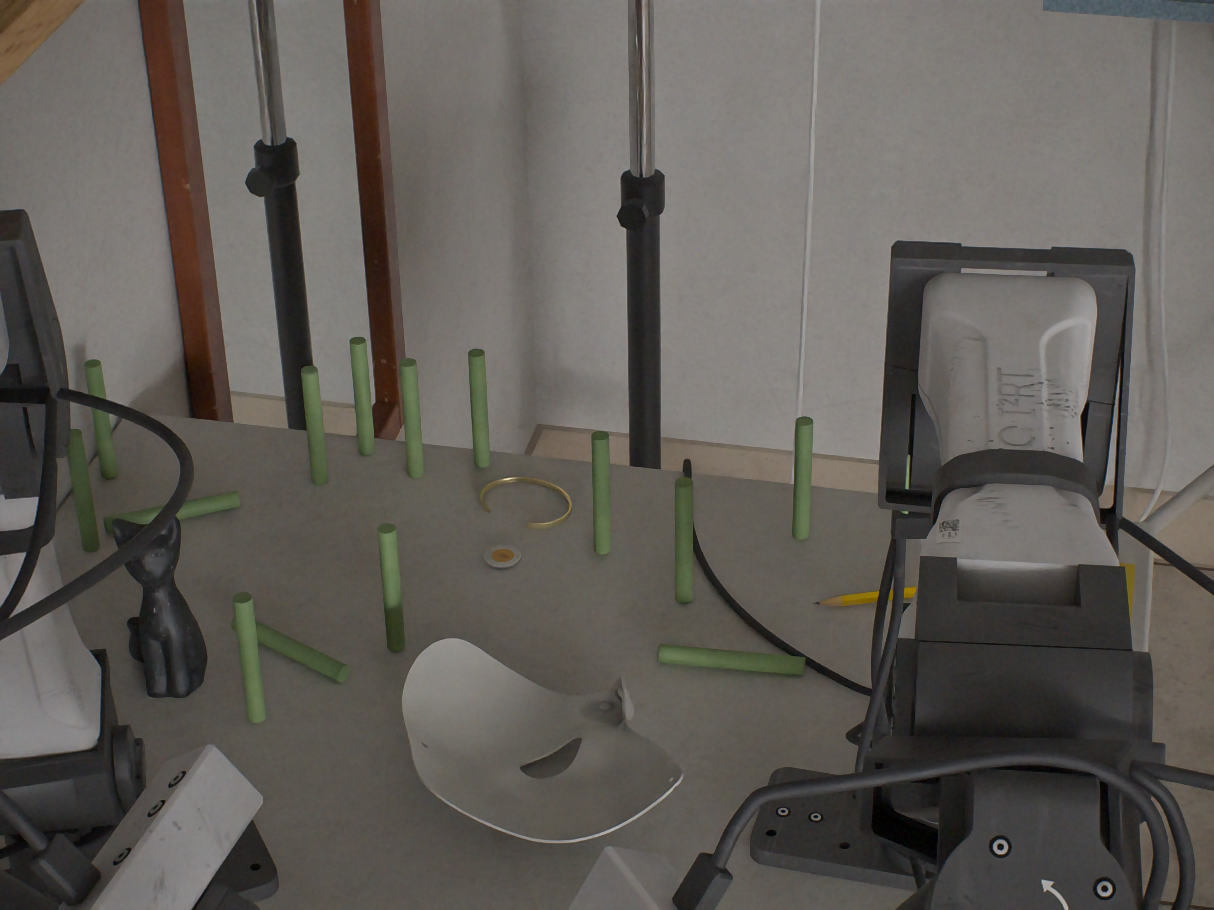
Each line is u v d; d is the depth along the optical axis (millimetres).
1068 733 756
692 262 2816
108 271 1649
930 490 1011
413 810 1352
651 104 2363
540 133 2767
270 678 1450
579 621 1491
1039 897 679
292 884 1305
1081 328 918
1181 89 2573
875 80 2643
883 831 763
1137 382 2775
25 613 747
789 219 2758
